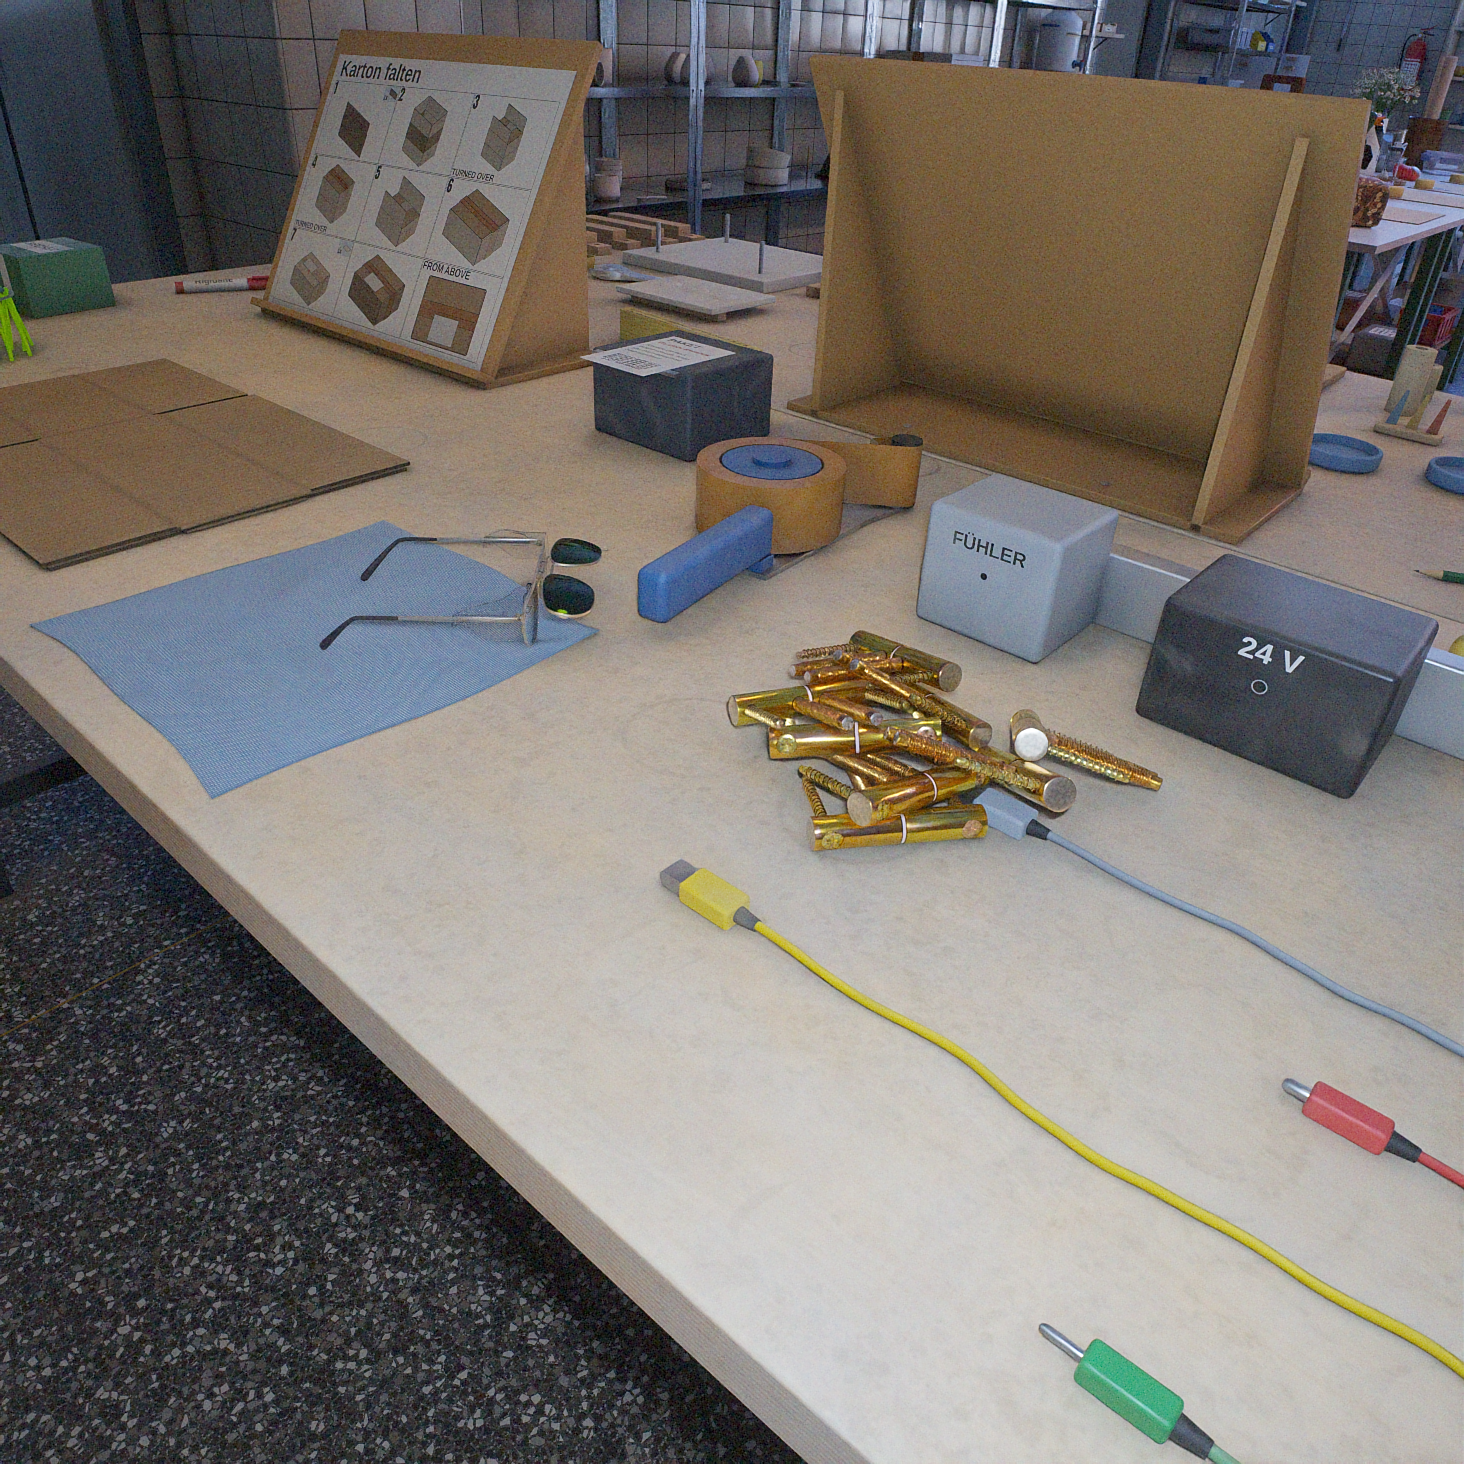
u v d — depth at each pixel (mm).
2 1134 1230
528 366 1119
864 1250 331
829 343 1008
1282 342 823
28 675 586
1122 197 814
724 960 433
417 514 798
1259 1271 330
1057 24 5648
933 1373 301
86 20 2841
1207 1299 322
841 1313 314
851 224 964
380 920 442
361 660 615
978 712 601
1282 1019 419
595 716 579
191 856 492
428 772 529
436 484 850
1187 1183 356
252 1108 1282
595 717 578
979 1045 402
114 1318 1063
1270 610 557
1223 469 822
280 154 2679
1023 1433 288
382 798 510
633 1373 1050
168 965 1466
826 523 759
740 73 3943
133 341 1175
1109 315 907
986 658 653
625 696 597
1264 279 738
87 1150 1221
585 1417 1013
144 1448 965
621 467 901
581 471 888
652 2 3917
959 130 858
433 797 513
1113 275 874
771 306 1453
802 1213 341
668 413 907
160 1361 1031
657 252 1661
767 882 473
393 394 1045
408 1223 1170
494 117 1081
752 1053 394
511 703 585
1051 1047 402
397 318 1150
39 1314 1061
